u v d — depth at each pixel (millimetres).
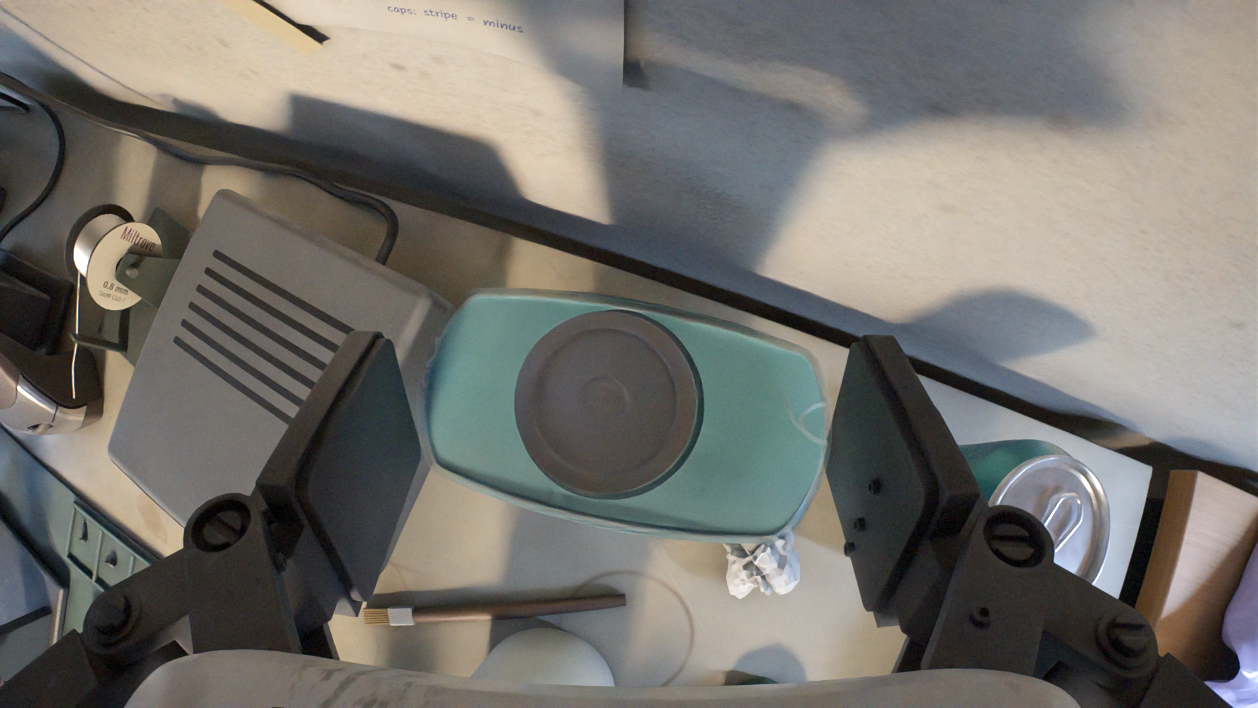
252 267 212
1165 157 99
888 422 84
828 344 284
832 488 109
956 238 186
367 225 310
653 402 80
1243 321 134
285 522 74
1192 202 106
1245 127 77
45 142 351
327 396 85
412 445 113
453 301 300
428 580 279
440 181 336
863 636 261
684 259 326
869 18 110
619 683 265
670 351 81
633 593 272
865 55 122
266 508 72
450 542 281
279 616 57
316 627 77
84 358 304
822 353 284
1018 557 62
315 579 76
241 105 301
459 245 304
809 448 112
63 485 298
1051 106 107
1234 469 264
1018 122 118
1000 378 309
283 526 74
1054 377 269
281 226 214
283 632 55
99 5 198
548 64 171
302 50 199
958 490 68
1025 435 270
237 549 64
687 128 189
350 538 84
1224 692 195
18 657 242
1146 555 275
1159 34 73
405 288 206
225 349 207
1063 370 254
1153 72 81
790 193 206
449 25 167
